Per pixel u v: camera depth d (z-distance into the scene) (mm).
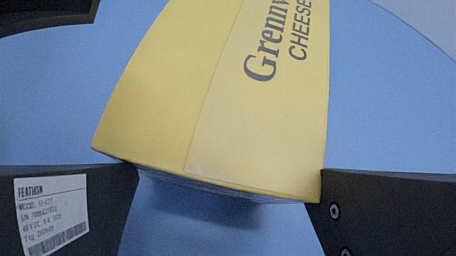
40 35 142
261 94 93
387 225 51
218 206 158
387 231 51
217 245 148
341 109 220
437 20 315
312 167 89
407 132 243
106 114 72
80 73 152
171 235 141
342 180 74
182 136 79
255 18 107
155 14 194
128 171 81
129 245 128
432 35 353
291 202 105
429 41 364
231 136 84
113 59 166
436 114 280
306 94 100
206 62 91
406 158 229
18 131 113
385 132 230
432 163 243
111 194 63
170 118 79
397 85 266
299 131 93
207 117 83
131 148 71
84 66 155
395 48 298
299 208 175
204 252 144
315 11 125
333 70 236
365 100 236
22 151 111
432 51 351
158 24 91
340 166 199
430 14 310
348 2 303
